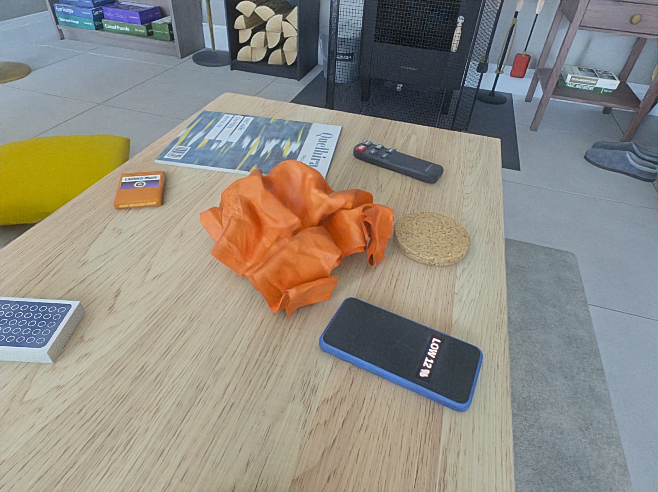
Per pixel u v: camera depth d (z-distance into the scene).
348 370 0.401
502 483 0.331
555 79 1.820
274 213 0.481
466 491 0.325
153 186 0.603
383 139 0.791
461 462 0.341
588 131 2.016
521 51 2.237
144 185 0.604
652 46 2.065
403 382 0.385
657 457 0.814
